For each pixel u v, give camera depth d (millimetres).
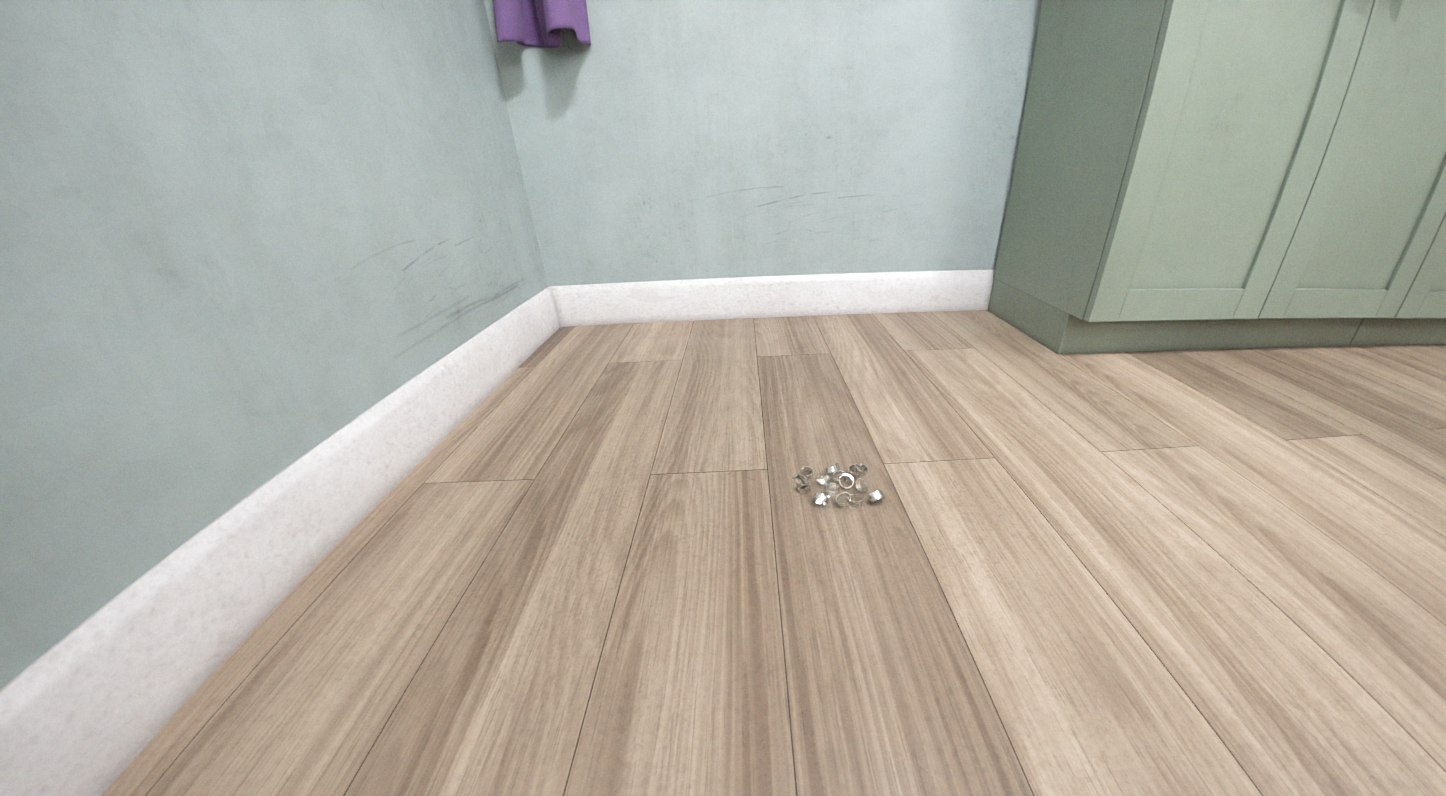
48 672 293
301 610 479
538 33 1008
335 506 573
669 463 713
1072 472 653
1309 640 397
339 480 582
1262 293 915
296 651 435
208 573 417
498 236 1038
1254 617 426
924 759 343
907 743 355
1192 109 751
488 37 996
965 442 734
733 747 358
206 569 415
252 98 480
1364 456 647
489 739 365
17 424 292
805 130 1132
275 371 514
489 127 1004
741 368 1028
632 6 996
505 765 348
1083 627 435
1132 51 760
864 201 1218
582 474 694
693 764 348
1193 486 611
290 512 510
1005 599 470
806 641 439
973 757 342
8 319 288
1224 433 725
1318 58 704
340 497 582
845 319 1314
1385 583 442
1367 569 461
